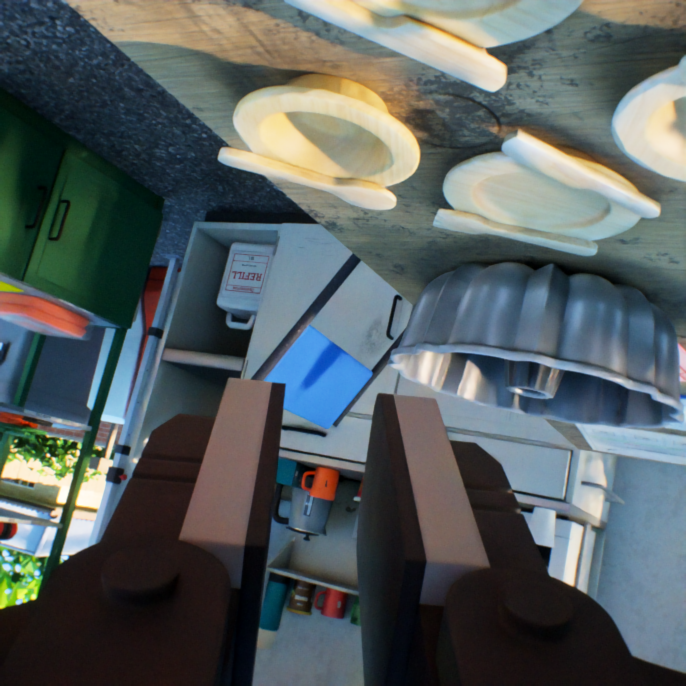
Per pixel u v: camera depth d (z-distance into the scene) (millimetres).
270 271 2799
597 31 386
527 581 58
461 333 659
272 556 3178
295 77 486
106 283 2818
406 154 485
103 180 2766
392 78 464
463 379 854
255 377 1516
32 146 2506
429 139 524
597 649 54
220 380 3123
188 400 3085
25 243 2517
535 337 629
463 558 64
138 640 50
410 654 66
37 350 3099
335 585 2783
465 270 702
